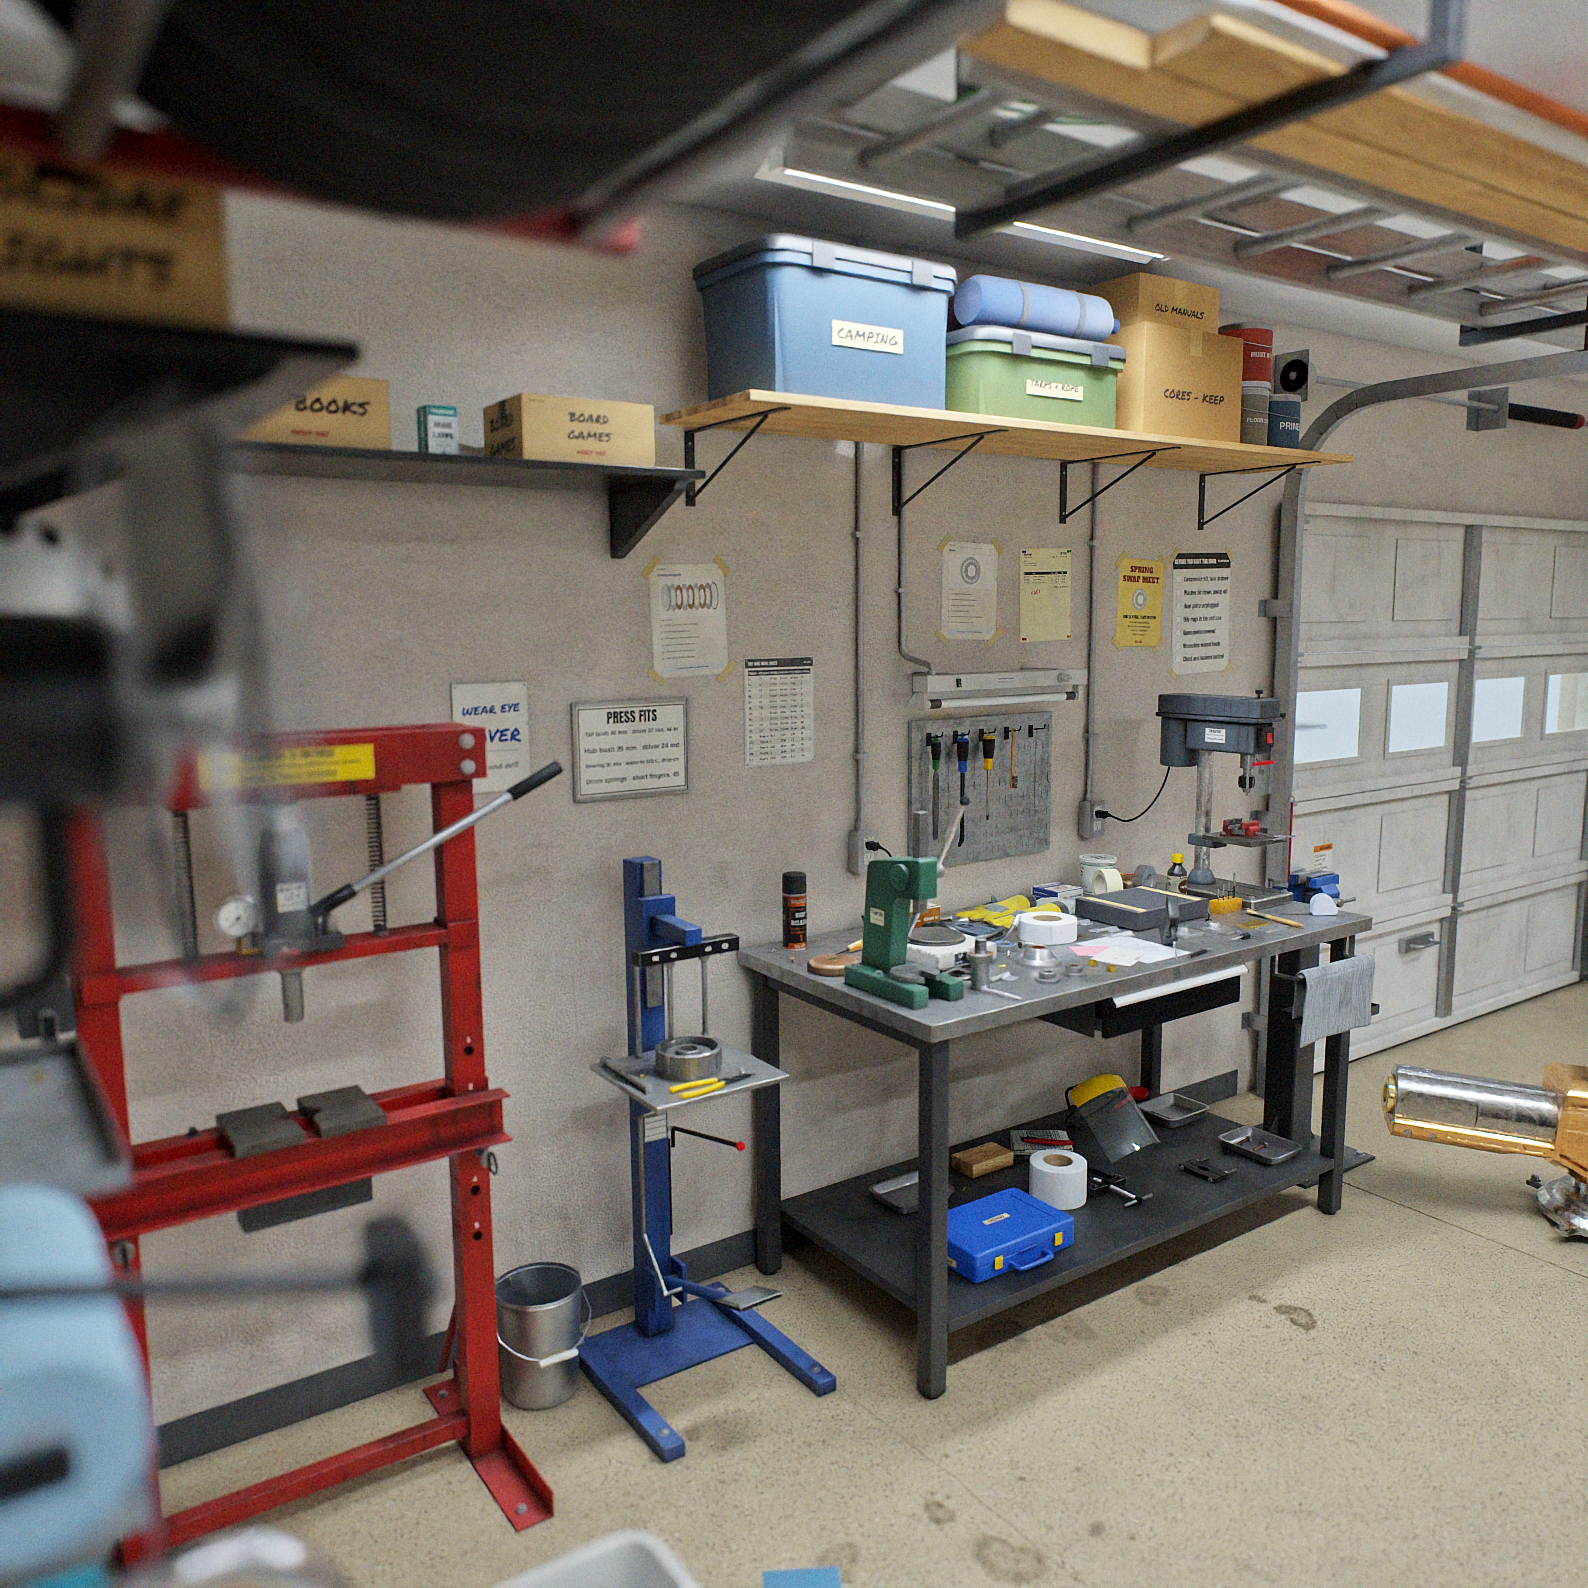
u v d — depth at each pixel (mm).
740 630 3251
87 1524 734
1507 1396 2869
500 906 2962
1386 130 1735
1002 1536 2449
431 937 2486
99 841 767
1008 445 3421
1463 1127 3673
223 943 2625
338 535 2666
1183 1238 3607
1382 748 4915
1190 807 4348
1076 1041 4148
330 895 2318
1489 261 2876
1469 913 5447
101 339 965
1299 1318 3193
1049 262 3570
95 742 630
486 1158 2525
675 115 780
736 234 3121
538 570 2925
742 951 3318
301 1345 2808
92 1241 915
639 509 2887
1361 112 1672
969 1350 3069
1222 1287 3344
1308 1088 4111
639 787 3126
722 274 2843
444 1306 2991
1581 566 5659
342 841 2740
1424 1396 2872
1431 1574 2341
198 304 1024
